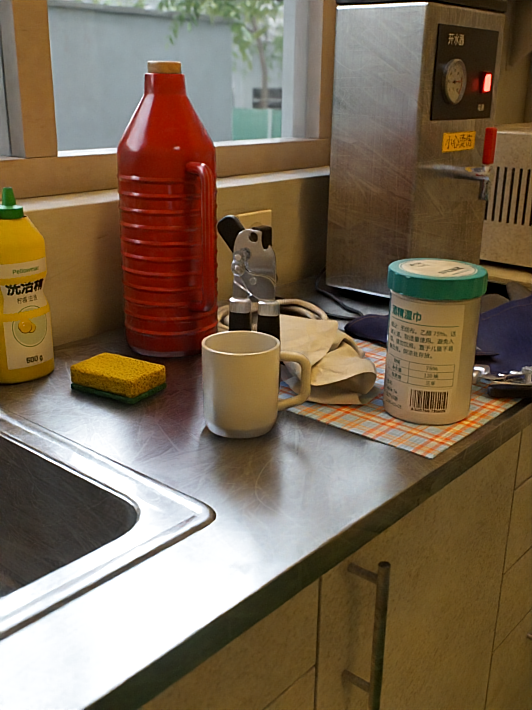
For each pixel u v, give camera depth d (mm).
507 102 1983
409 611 900
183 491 718
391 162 1253
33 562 827
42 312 960
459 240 1394
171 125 974
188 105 996
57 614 550
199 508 682
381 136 1253
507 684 1263
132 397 903
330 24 1539
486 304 1219
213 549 630
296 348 935
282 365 974
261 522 670
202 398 928
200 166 955
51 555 802
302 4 1539
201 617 550
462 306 820
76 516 759
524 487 1106
